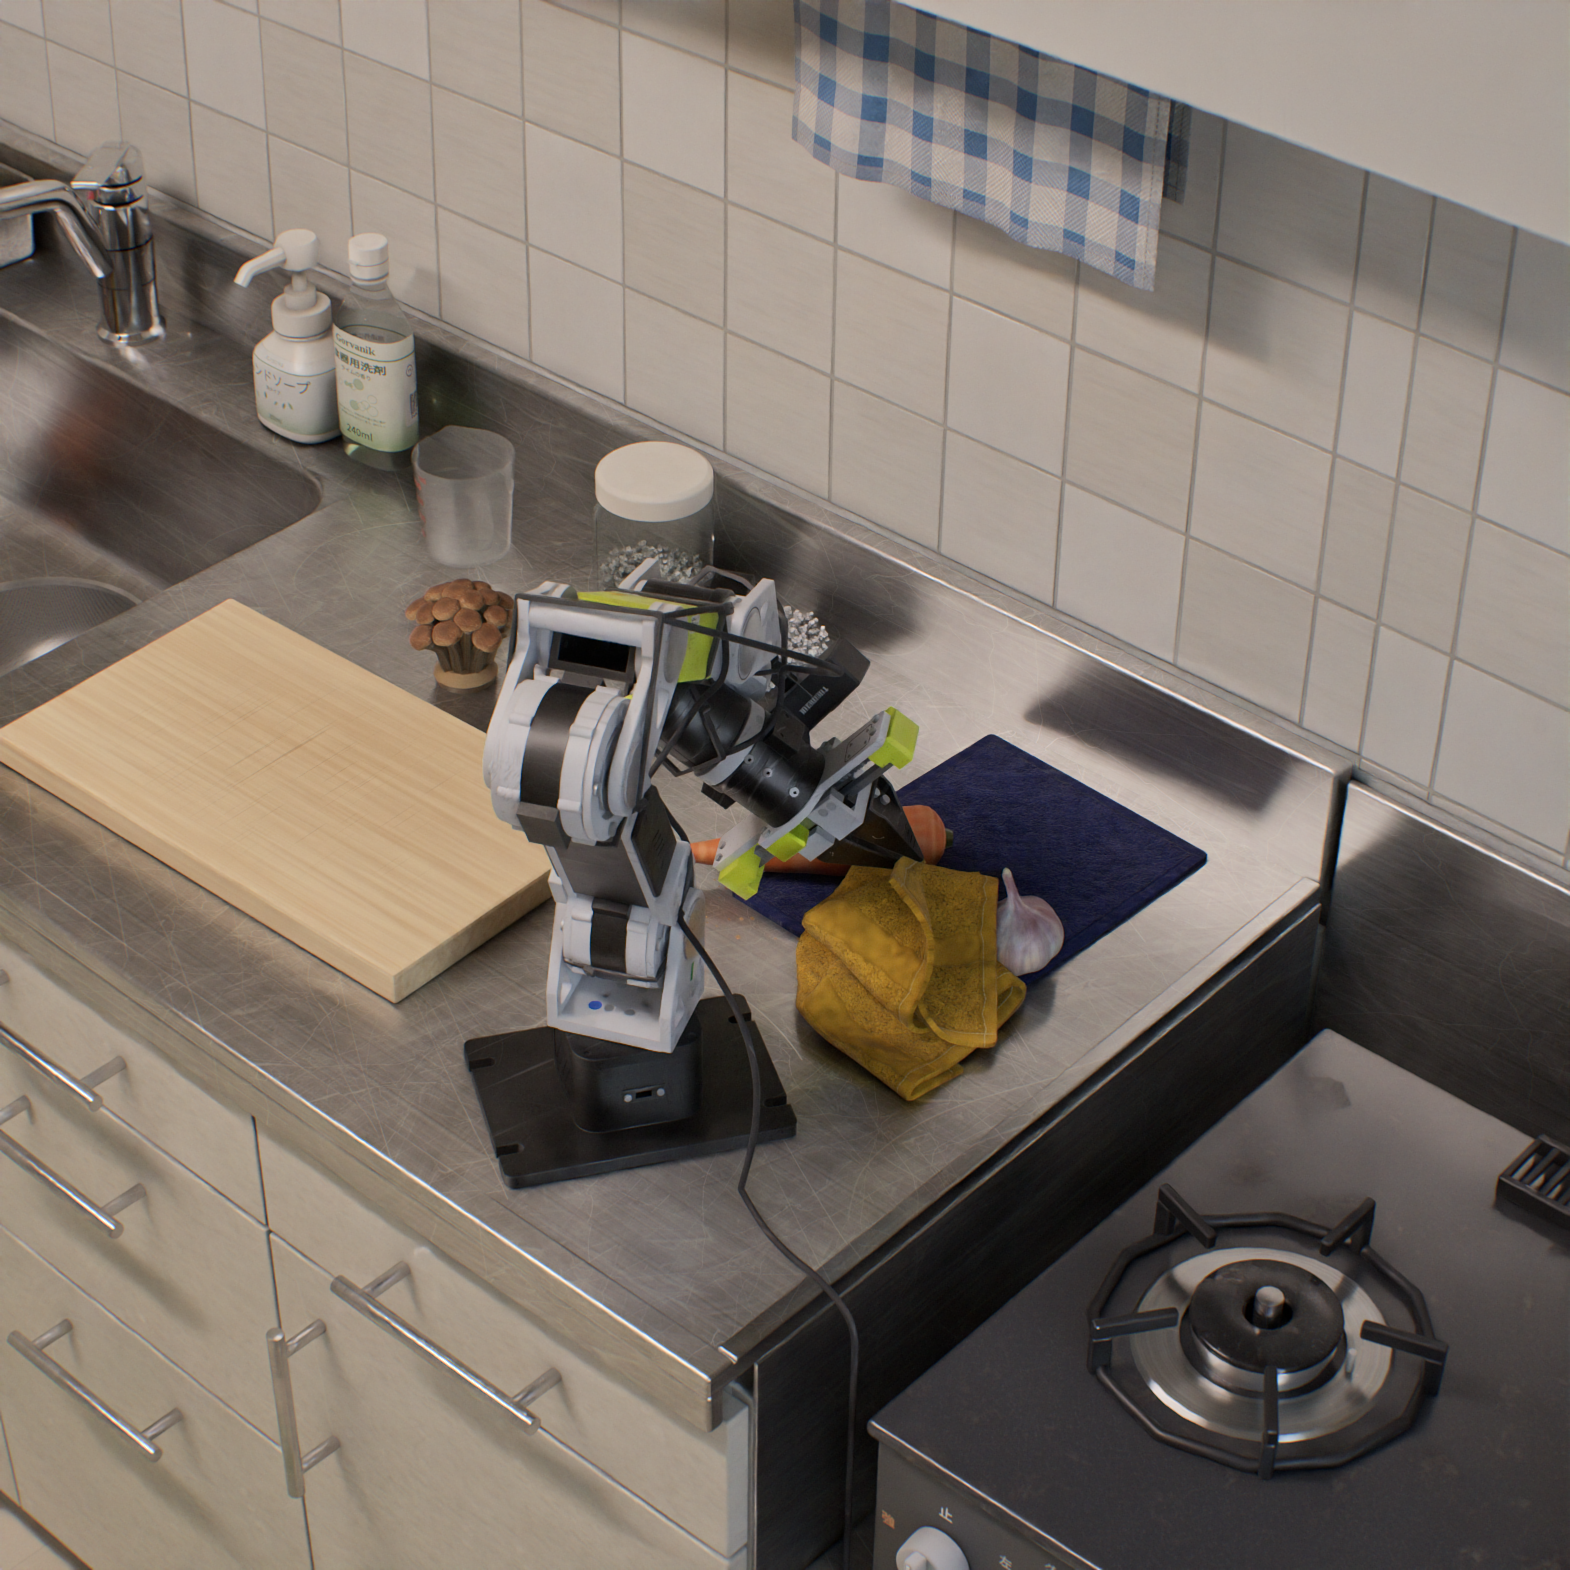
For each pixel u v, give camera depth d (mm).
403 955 1993
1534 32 1022
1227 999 2054
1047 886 2093
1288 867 2116
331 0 2440
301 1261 2051
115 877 2092
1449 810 2028
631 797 1671
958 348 2147
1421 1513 1719
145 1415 2354
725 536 2364
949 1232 1882
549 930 2055
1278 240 1919
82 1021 2119
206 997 1994
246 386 2630
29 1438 2551
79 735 2179
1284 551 2028
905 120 1959
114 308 2670
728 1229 1836
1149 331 2023
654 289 2332
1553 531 1873
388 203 2504
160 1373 2297
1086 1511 1721
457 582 2252
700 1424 1761
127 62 2666
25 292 2768
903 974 1956
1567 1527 1710
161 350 2681
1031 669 2202
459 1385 1977
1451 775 2013
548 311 2428
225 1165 2065
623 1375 1795
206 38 2574
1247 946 2050
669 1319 1772
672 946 1831
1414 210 1838
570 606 1675
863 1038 1957
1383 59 1069
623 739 1658
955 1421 1775
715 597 1834
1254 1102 1995
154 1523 2444
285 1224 2043
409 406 2485
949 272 2121
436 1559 2117
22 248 2809
